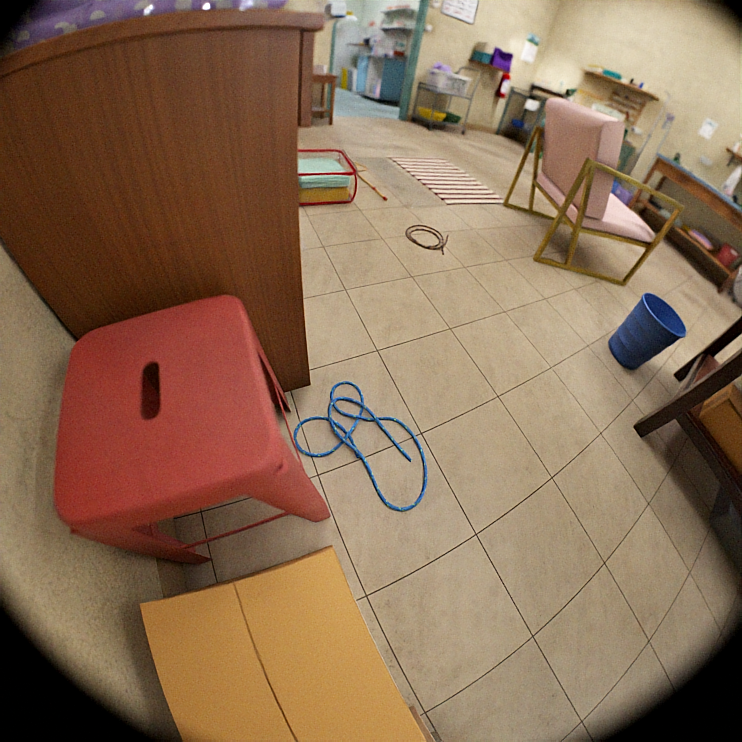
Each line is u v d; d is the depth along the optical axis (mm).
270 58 245
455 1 2479
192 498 220
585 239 1876
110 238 299
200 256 389
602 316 1262
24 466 194
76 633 145
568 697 317
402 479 674
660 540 572
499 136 4214
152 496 206
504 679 367
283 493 326
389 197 1707
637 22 1978
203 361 311
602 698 297
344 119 3183
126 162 250
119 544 237
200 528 516
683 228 2370
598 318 1244
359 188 1740
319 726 175
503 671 380
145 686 177
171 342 319
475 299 1175
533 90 3786
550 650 405
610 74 2539
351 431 726
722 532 536
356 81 4938
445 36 2833
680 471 733
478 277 1283
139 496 203
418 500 635
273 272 475
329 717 185
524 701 326
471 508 641
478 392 877
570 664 375
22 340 241
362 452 707
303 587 295
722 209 1750
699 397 617
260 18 205
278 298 523
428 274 1237
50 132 178
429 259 1315
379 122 3295
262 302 513
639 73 2303
